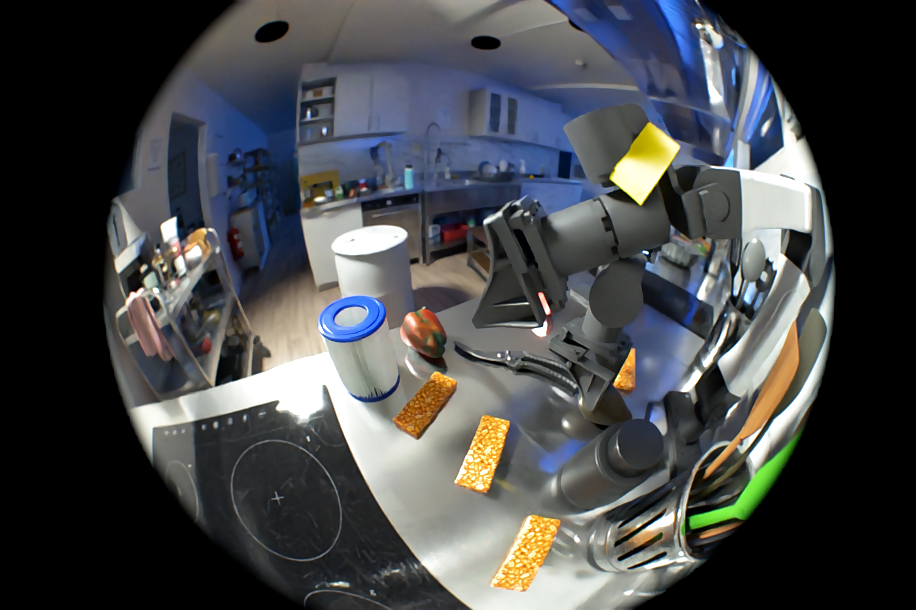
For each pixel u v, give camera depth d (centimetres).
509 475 24.9
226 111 122.9
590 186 487.1
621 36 73.6
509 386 39.0
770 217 7.6
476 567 12.4
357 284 126.5
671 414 28.0
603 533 12.7
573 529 16.0
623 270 19.6
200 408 19.7
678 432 23.5
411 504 20.4
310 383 35.2
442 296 219.7
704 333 46.5
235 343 101.5
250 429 22.4
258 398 28.7
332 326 29.5
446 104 259.0
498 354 44.0
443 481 24.0
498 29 123.9
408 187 232.7
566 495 19.7
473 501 21.5
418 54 181.3
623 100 227.4
